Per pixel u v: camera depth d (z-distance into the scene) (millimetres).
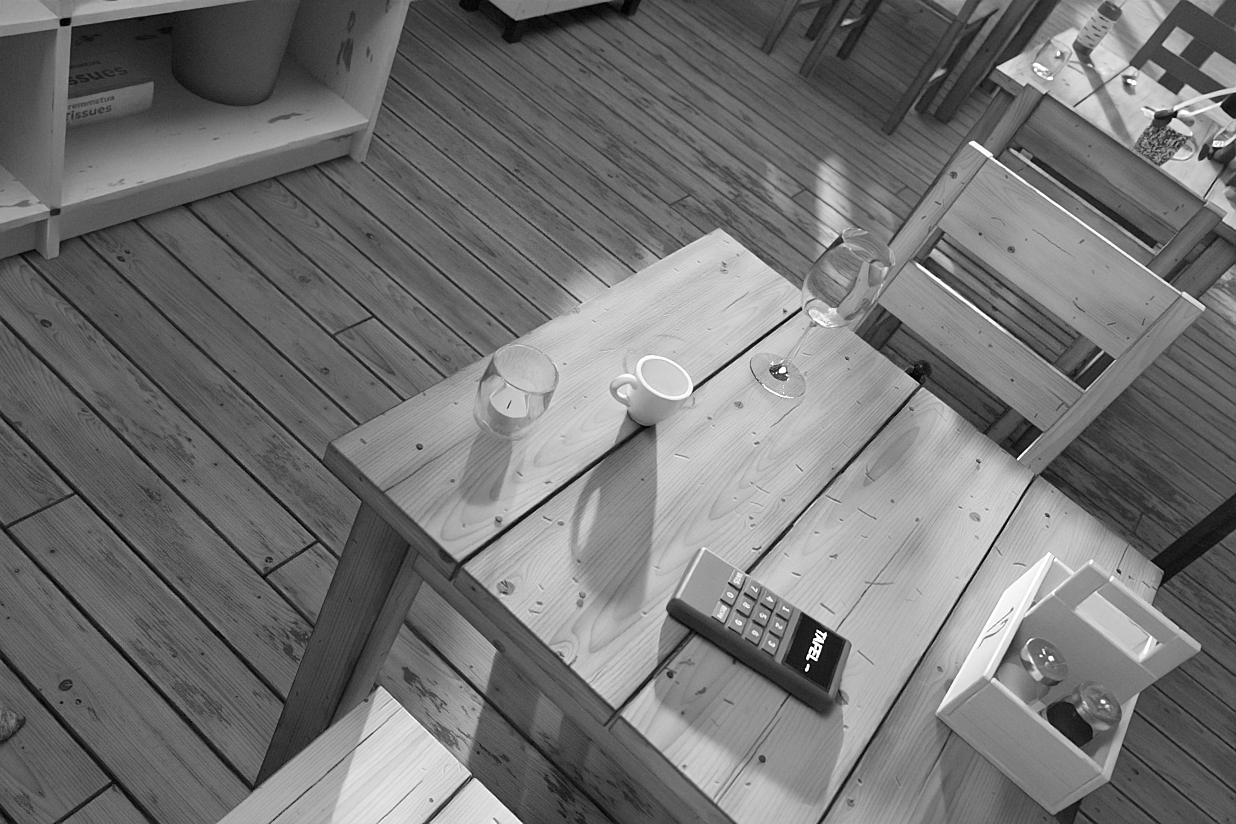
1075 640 978
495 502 948
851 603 1034
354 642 1099
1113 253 1563
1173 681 2356
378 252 2328
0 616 1478
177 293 2020
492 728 1647
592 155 2967
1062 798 931
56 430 1715
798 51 4116
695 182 3088
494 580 890
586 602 911
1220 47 3060
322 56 2445
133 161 2044
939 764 935
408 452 950
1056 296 1623
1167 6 7370
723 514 1051
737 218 3037
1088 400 1640
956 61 4003
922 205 1688
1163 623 923
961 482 1242
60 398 1759
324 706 1193
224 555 1675
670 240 2817
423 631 1718
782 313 1343
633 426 1089
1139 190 1932
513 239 2552
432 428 981
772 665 914
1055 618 981
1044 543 1219
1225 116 5914
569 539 953
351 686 1163
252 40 2177
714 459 1103
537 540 938
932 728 961
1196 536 1968
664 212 2904
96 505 1650
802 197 3282
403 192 2512
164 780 1413
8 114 1821
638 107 3281
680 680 893
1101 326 1602
